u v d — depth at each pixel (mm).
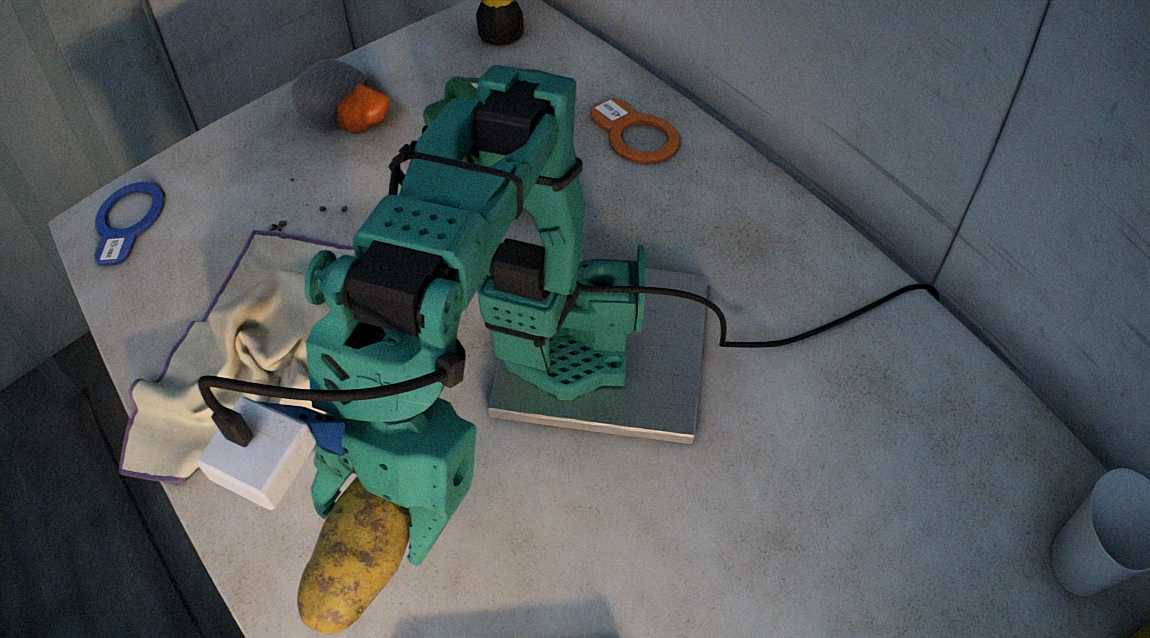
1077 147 473
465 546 577
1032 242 558
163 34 1306
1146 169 426
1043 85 471
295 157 797
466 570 567
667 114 798
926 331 647
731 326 660
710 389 631
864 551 553
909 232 678
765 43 698
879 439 598
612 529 577
